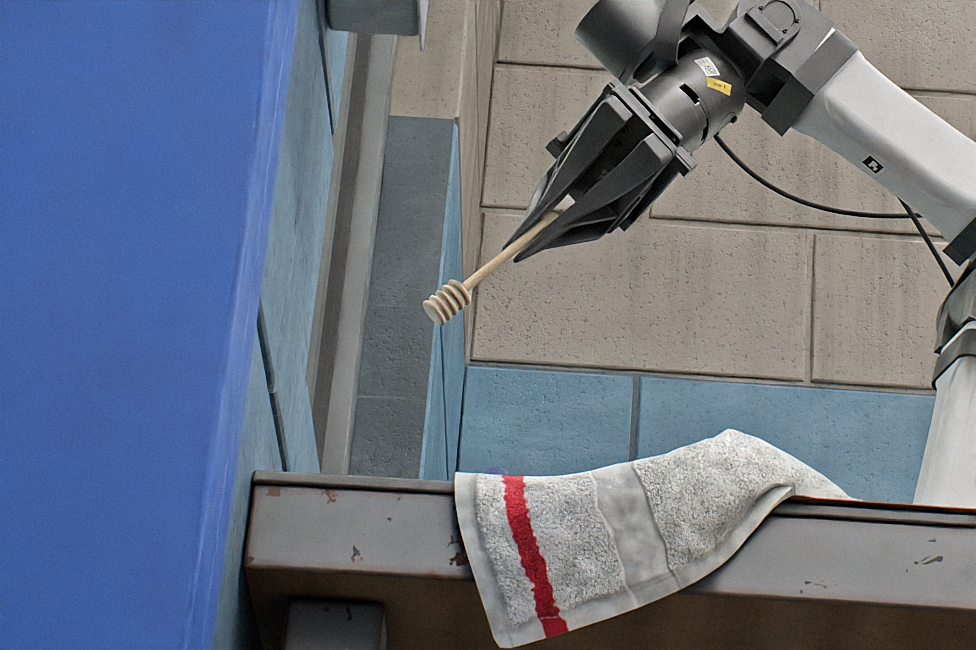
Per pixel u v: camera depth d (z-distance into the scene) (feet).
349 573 4.065
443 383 9.422
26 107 3.608
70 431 3.395
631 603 4.033
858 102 6.447
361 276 8.714
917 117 6.482
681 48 6.482
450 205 9.033
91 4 3.687
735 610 4.149
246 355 3.633
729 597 4.081
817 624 4.186
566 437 10.747
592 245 11.156
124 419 3.405
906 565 4.110
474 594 4.140
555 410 10.799
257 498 4.109
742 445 4.135
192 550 3.329
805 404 10.865
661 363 10.920
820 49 6.447
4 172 3.561
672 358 10.933
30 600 3.290
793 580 4.089
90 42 3.659
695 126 6.269
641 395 10.849
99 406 3.412
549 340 10.943
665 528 4.039
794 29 6.428
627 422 10.790
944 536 4.135
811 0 11.775
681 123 6.231
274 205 4.183
